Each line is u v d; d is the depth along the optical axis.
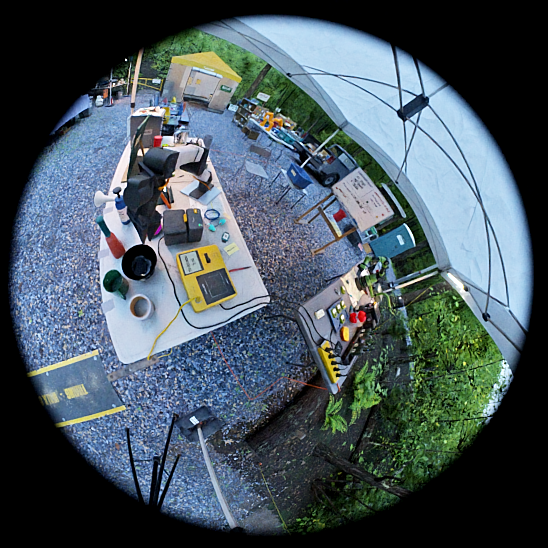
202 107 3.168
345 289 1.221
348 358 0.891
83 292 0.521
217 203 0.754
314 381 1.392
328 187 5.645
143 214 0.263
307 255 2.328
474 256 0.433
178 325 0.450
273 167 3.127
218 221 0.716
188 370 0.897
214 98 2.626
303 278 2.075
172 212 0.477
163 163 0.189
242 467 0.582
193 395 0.822
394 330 2.994
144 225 0.281
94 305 0.578
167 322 0.429
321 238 2.893
